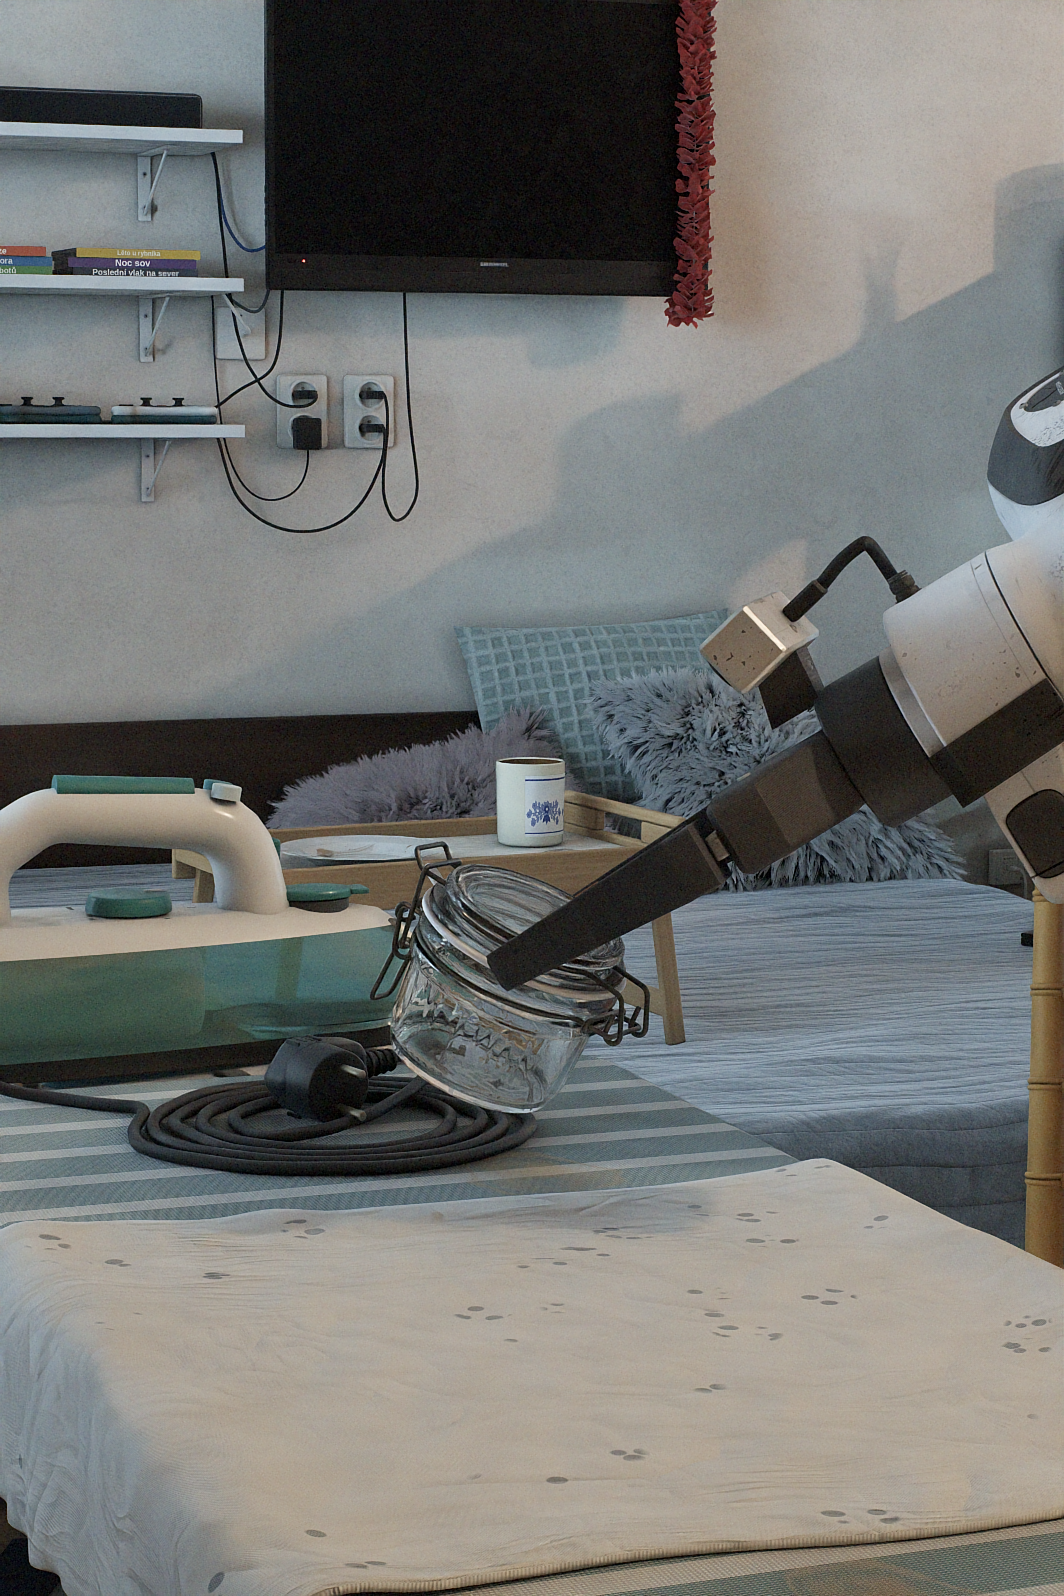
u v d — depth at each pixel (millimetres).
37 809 1557
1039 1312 1119
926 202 5267
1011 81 5295
